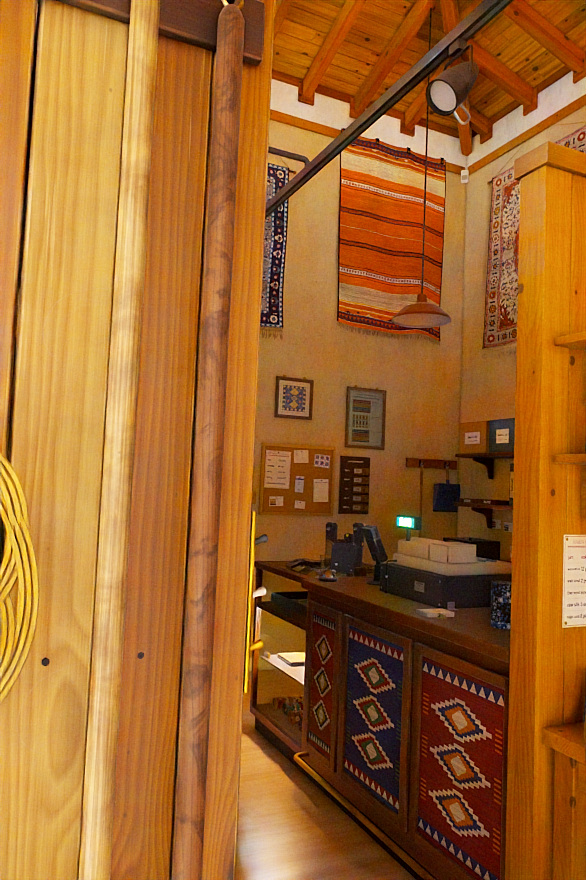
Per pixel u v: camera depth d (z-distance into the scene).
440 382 5.527
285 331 4.943
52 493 0.658
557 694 1.791
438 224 5.529
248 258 0.754
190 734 0.647
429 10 4.483
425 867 2.199
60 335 0.667
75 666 0.661
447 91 1.626
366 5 4.550
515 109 5.233
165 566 0.700
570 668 1.814
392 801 2.379
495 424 4.875
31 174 0.662
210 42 0.728
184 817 0.642
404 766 2.311
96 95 0.691
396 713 2.391
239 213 0.751
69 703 0.657
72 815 0.654
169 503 0.705
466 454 5.115
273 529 4.842
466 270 5.648
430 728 2.213
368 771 2.530
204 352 0.672
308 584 2.983
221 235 0.677
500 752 1.919
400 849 2.214
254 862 2.351
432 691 2.216
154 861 0.684
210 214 0.683
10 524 0.590
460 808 2.056
